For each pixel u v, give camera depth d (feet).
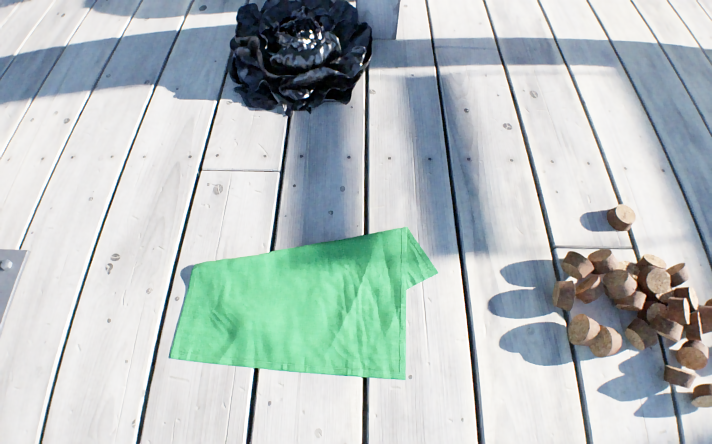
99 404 1.577
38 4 3.138
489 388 1.606
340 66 2.373
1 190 2.130
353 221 2.002
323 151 2.225
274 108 2.375
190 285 1.832
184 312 1.774
